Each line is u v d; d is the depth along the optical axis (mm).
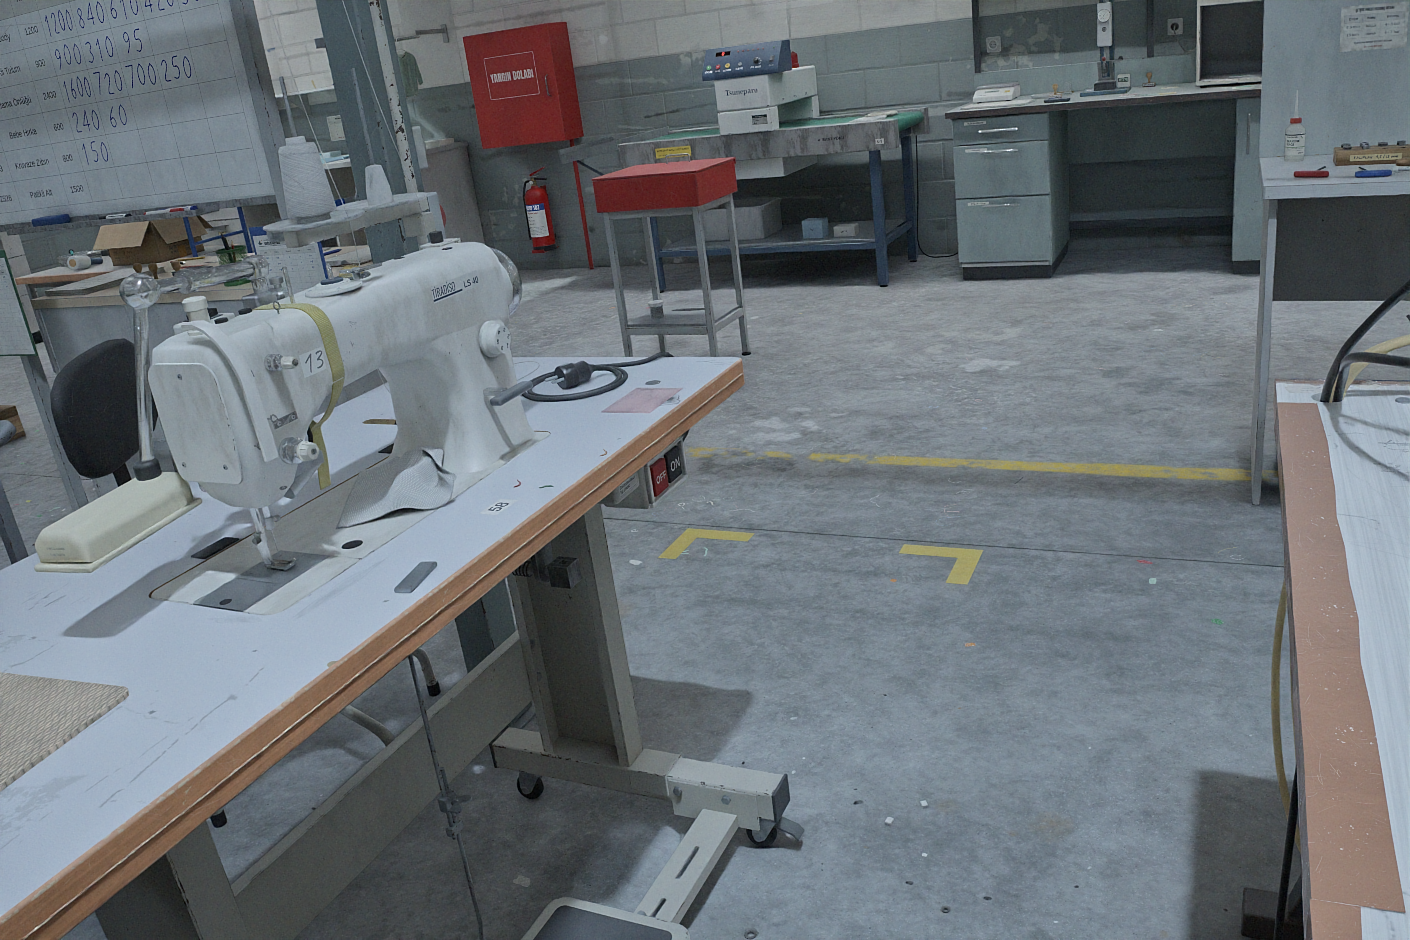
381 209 1583
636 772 1774
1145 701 1985
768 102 5236
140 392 998
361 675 899
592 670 1804
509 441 1317
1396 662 720
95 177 2912
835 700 2118
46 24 2776
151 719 825
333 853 1416
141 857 713
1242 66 4968
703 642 2389
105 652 941
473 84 6536
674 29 6122
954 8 5480
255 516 1055
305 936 1681
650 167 4296
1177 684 2020
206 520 1222
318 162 1449
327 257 3267
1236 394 3409
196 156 2730
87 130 2858
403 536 1106
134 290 961
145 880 1023
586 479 1206
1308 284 2837
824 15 5756
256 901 1299
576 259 6962
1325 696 696
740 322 4489
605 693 1812
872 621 2383
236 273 1081
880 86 5781
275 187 2647
